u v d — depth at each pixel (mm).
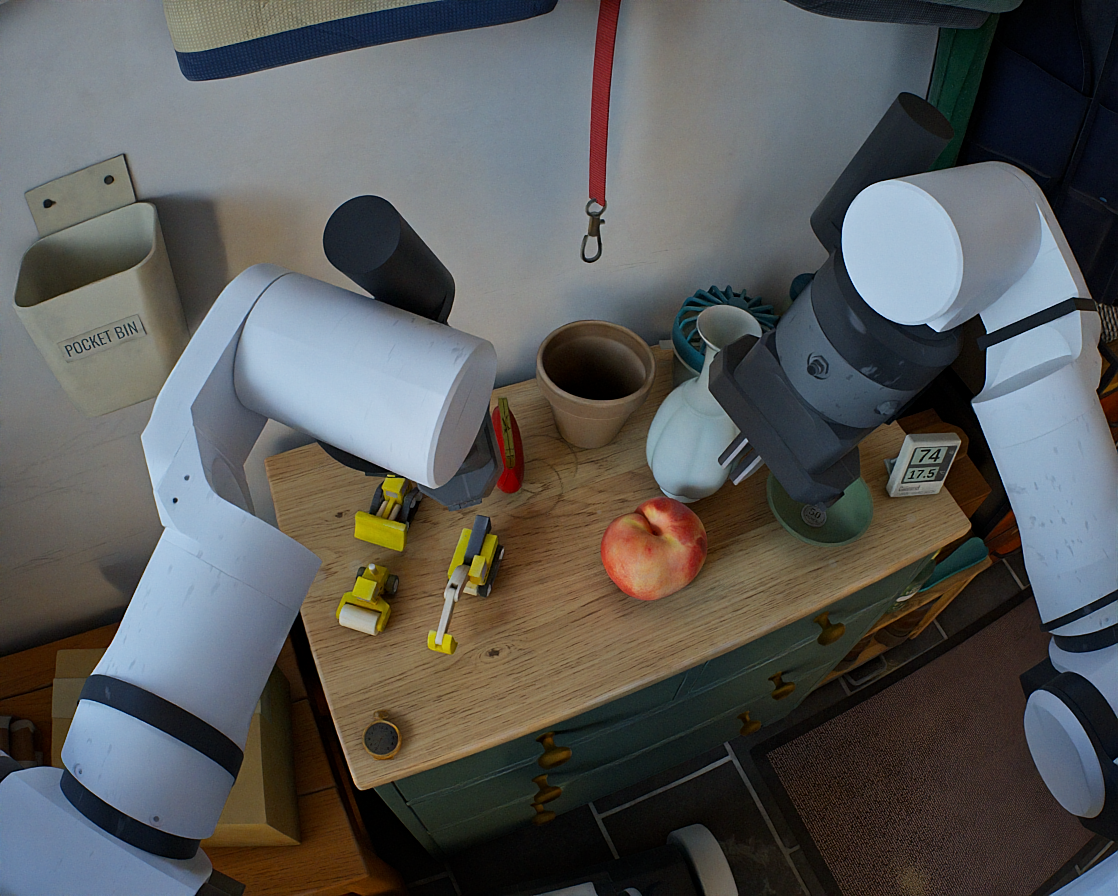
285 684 819
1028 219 325
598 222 671
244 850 715
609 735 824
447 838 967
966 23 496
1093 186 776
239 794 640
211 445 297
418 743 610
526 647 673
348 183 599
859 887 1133
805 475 469
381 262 297
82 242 505
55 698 660
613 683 659
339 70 515
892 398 397
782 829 1205
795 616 714
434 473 307
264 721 700
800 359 412
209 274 600
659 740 969
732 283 918
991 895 1110
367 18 397
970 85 678
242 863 705
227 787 261
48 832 194
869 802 1232
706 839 1030
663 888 919
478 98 589
